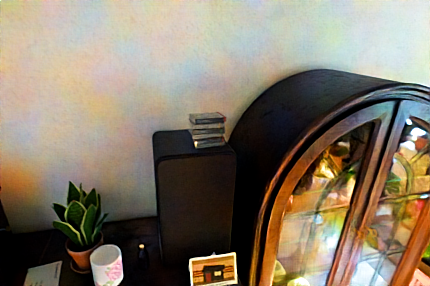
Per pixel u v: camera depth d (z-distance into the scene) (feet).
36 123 3.134
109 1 2.850
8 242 2.896
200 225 3.018
